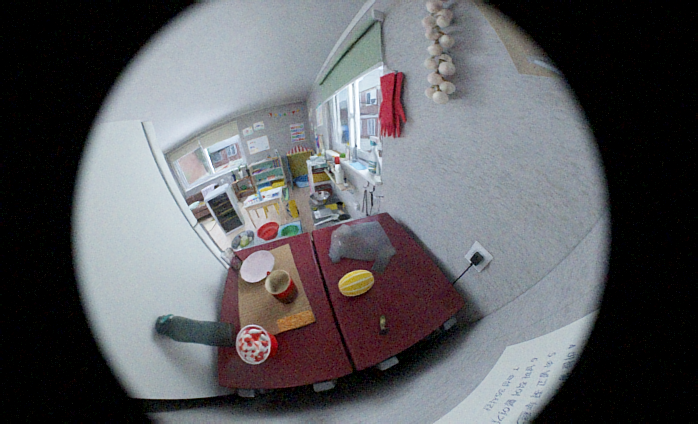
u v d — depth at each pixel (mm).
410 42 211
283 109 2575
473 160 283
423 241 624
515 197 188
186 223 381
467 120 242
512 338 92
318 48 609
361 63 495
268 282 400
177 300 243
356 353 298
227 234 2223
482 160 254
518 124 112
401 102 447
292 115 2754
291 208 2358
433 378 174
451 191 405
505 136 160
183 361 147
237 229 2334
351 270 519
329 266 539
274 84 1252
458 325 425
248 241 2003
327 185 2221
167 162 278
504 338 113
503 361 68
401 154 600
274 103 2299
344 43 510
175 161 2044
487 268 305
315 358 289
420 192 565
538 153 95
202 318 323
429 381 171
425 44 178
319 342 326
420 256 538
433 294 404
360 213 1380
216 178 2932
